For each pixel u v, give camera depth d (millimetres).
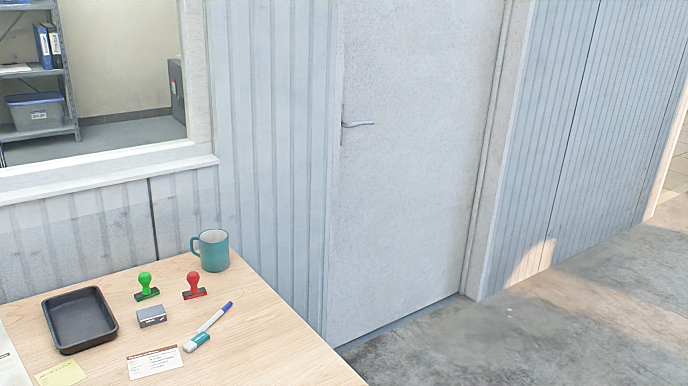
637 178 3249
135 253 1447
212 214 1547
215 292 1361
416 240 2343
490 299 2668
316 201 1768
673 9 2744
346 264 2129
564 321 2533
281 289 1819
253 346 1185
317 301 1948
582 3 2251
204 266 1436
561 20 2207
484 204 2455
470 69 2144
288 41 1489
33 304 1283
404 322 2472
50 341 1169
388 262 2282
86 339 1137
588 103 2579
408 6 1837
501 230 2529
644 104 2941
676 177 4324
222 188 1536
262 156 1577
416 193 2226
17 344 1155
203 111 1463
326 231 1846
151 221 1441
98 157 1361
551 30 2191
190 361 1134
